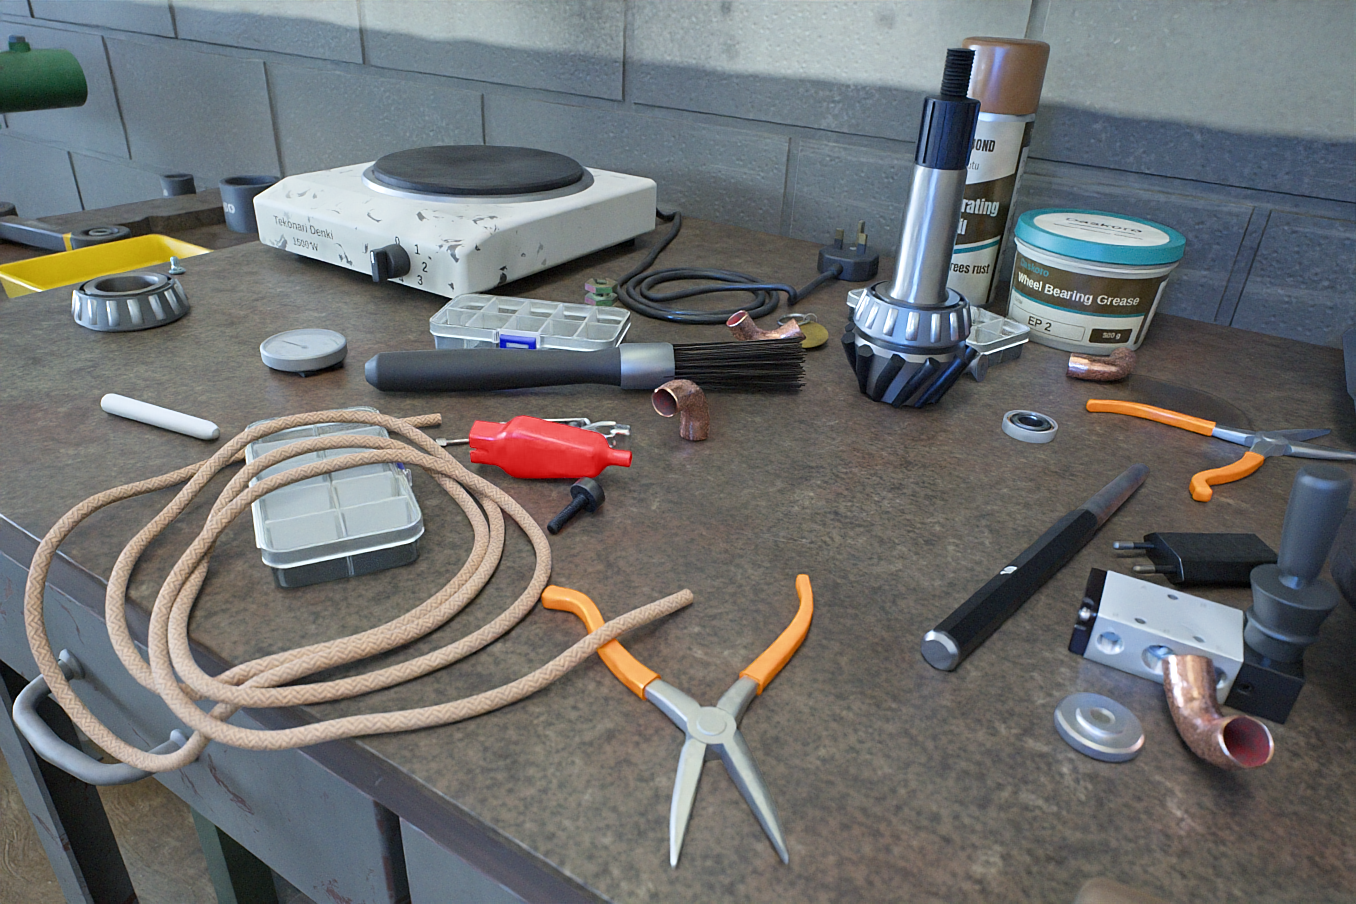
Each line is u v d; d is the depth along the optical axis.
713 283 0.770
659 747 0.313
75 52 1.472
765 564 0.412
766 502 0.459
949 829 0.289
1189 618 0.355
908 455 0.512
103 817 0.815
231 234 1.176
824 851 0.279
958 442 0.529
